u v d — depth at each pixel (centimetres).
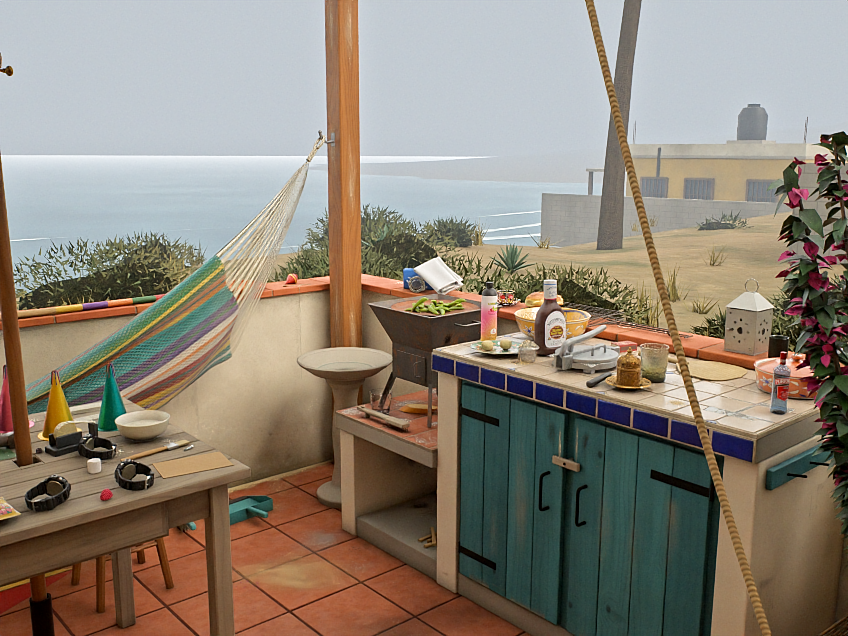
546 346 266.3
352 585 294.4
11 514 173.6
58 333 318.8
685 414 209.3
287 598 285.2
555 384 239.2
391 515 331.8
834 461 184.9
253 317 373.4
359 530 329.8
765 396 224.8
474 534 275.9
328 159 378.8
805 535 221.2
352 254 383.6
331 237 384.7
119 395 234.7
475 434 269.5
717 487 79.1
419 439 294.6
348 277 384.1
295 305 387.0
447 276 359.8
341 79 365.7
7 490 191.0
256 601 283.3
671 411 212.2
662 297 81.0
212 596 210.7
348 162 374.6
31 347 313.1
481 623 270.6
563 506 246.2
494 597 274.8
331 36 365.6
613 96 82.6
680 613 218.4
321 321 398.0
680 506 214.3
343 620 272.0
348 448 326.7
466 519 278.0
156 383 310.7
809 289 168.2
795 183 165.3
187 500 201.3
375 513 333.6
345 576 300.1
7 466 205.5
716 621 211.2
